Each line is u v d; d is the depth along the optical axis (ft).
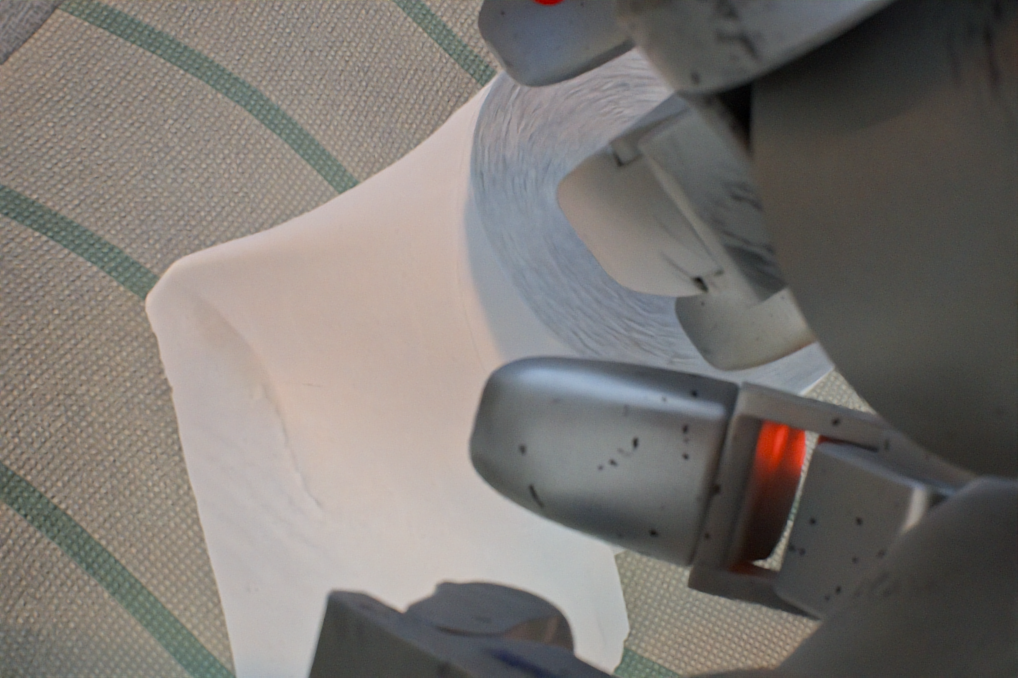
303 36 1.631
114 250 1.494
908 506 0.914
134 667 1.375
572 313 1.320
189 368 1.476
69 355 1.448
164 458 1.444
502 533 1.447
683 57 0.663
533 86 1.290
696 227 1.038
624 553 1.546
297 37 1.628
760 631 1.561
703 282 1.118
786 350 1.298
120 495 1.421
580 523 1.003
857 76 0.674
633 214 1.114
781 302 1.284
